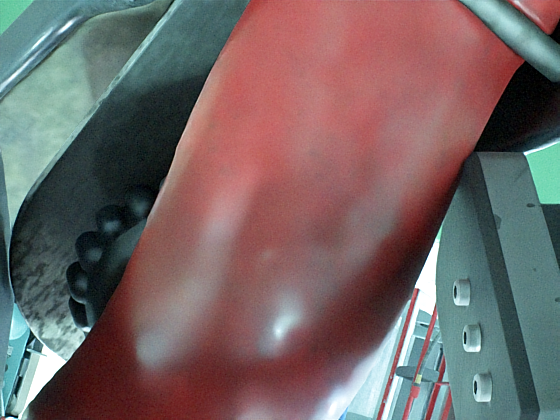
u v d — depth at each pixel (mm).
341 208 118
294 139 117
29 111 157
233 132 117
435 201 127
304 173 117
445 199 129
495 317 116
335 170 118
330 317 118
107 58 151
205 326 115
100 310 133
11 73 145
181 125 135
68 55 150
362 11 120
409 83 123
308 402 120
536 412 106
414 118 123
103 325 119
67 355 146
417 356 9019
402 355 6795
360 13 120
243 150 116
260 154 116
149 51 129
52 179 133
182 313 115
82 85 154
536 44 132
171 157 136
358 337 121
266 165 116
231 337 115
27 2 643
